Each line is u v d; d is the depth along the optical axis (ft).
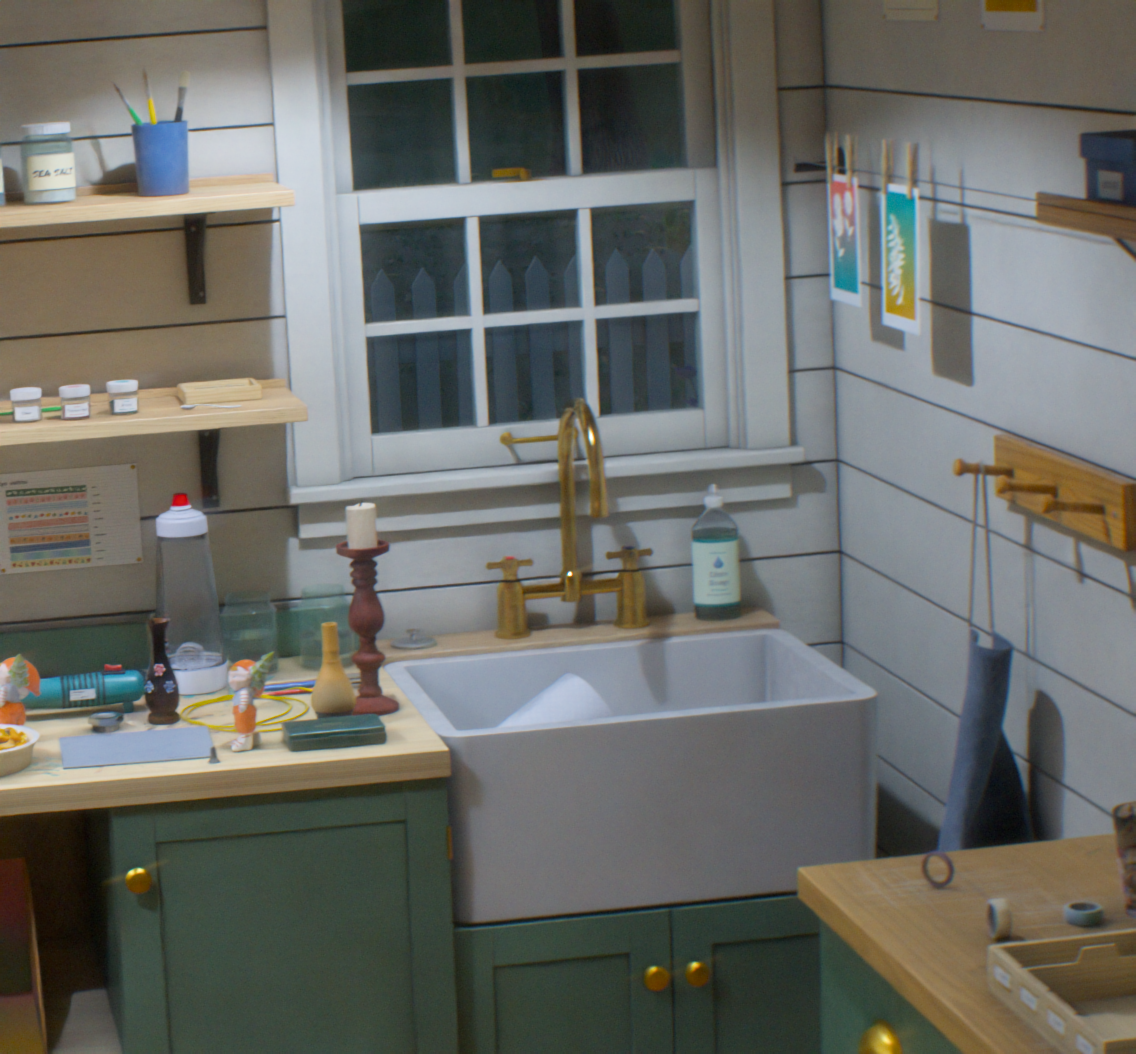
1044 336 11.650
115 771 12.471
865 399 13.921
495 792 12.662
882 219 12.781
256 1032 12.652
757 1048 12.933
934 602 13.252
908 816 13.746
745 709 12.669
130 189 13.970
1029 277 11.755
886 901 10.171
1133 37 10.544
